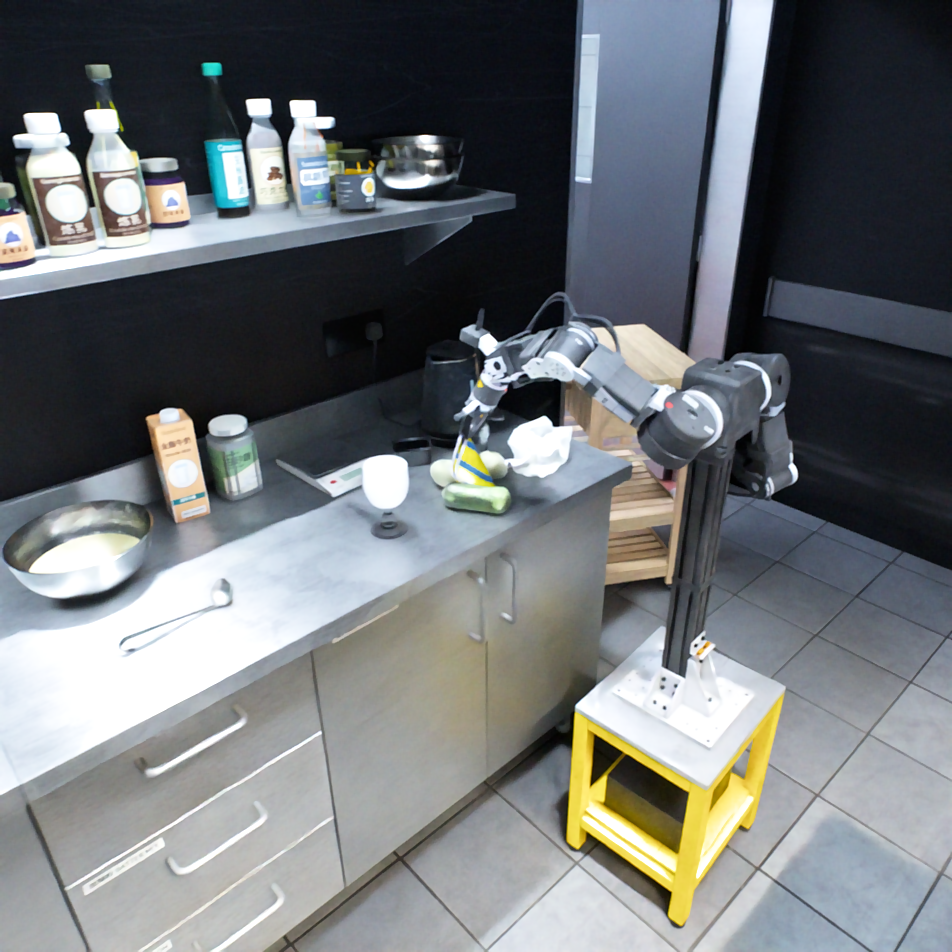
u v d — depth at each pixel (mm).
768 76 2709
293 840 1495
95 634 1268
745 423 1374
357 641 1426
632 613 2719
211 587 1378
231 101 1497
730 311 3077
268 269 1670
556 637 1912
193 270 1560
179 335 1586
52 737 1076
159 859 1280
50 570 1363
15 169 1296
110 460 1577
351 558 1453
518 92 1973
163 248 1250
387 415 2010
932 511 2903
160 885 1301
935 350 2682
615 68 3022
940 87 2449
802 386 3120
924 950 1689
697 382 1355
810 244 2910
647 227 3154
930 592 2808
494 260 2116
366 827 1643
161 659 1214
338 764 1509
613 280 3367
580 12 2014
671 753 1577
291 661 1263
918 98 2502
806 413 3146
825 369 3027
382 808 1659
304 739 1419
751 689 1733
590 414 2395
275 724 1356
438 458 1812
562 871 1862
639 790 1764
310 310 1776
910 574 2907
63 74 1297
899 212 2652
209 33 1429
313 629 1274
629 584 2868
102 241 1303
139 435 1600
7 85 1250
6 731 1086
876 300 2772
